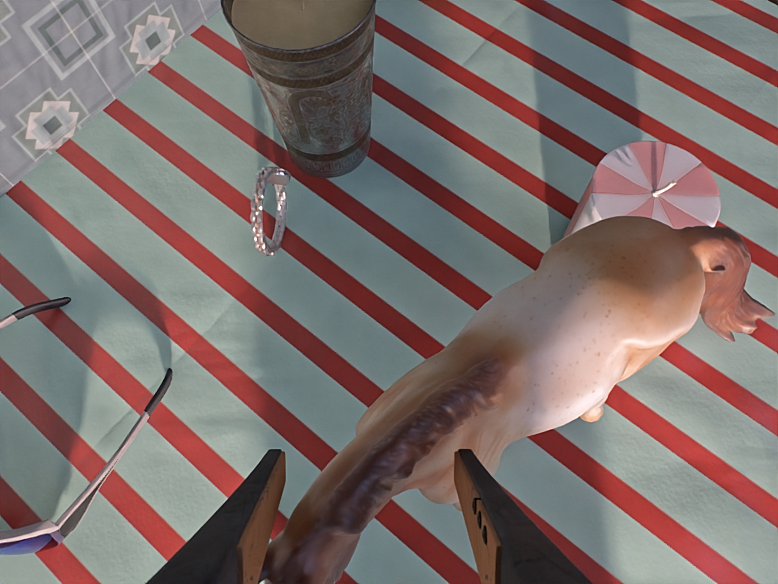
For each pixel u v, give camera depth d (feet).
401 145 1.599
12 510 1.302
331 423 1.344
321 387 1.374
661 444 1.302
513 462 1.299
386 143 1.603
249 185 1.572
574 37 1.708
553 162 1.564
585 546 1.235
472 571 1.226
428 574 1.227
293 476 1.306
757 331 1.383
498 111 1.627
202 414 1.361
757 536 1.230
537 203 1.523
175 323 1.442
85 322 1.452
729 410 1.322
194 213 1.548
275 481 0.520
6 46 1.370
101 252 1.518
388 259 1.482
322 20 1.200
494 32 1.725
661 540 1.234
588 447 1.305
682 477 1.276
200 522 1.279
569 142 1.584
